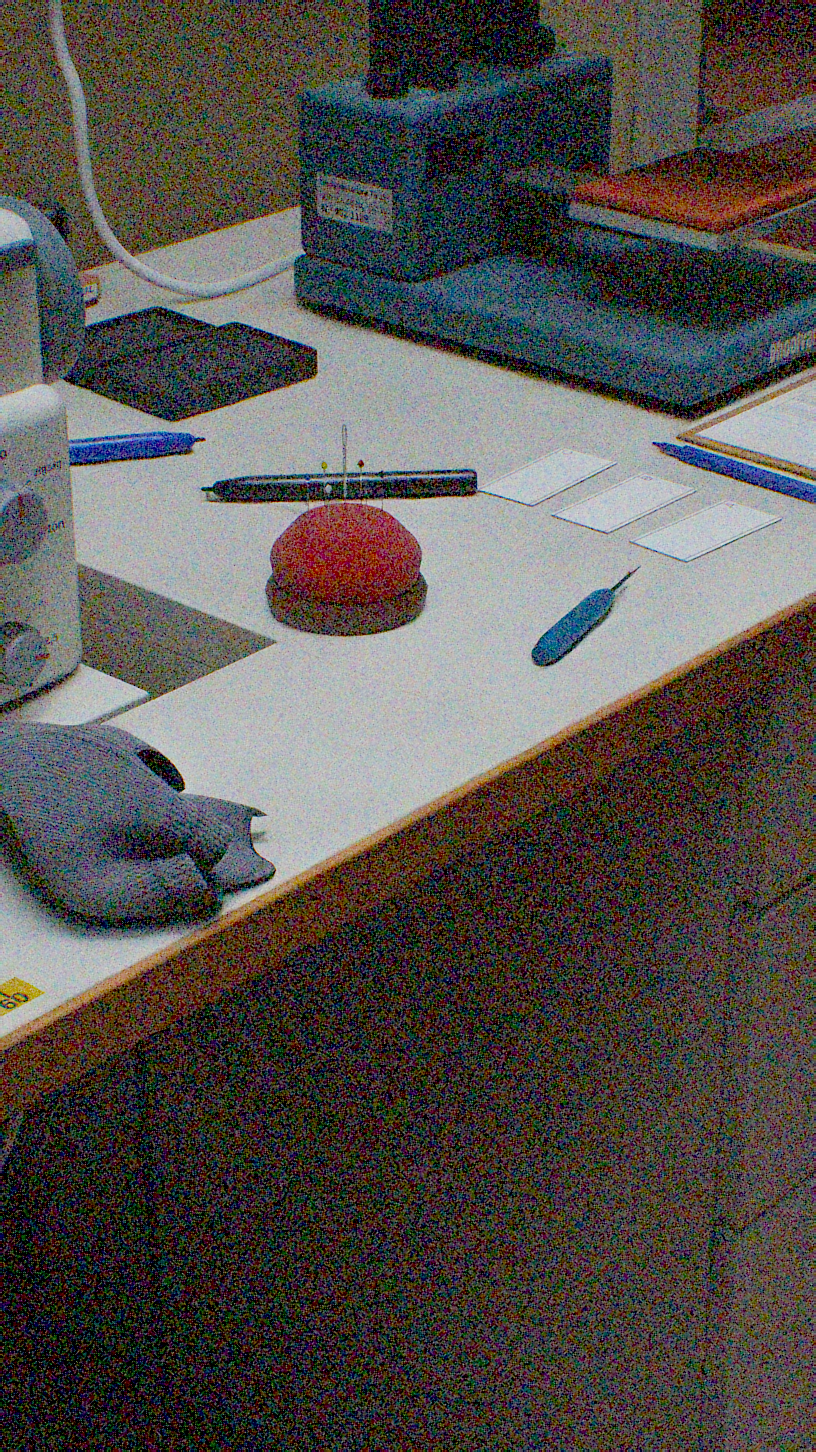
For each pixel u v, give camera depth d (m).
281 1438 1.778
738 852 1.317
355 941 1.541
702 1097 1.391
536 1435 1.589
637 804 1.349
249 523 1.311
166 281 1.611
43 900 0.987
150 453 1.388
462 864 1.455
